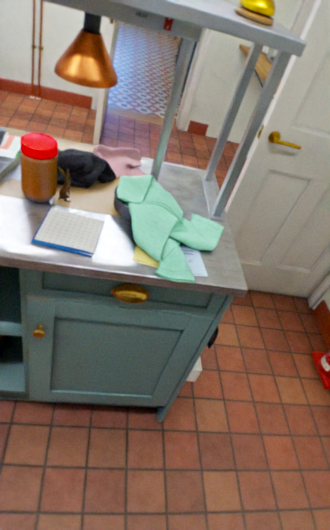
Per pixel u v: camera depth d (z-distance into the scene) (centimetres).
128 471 136.9
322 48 131.0
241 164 96.5
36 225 85.7
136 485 134.2
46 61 324.5
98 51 81.1
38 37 310.0
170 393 135.0
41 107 332.4
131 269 83.5
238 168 97.3
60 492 126.1
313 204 182.2
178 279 84.1
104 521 123.3
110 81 84.9
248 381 179.2
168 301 97.8
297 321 218.6
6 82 333.2
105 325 103.8
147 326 105.4
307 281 224.1
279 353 197.2
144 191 99.4
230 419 162.6
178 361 119.0
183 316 101.7
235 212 182.7
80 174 100.0
